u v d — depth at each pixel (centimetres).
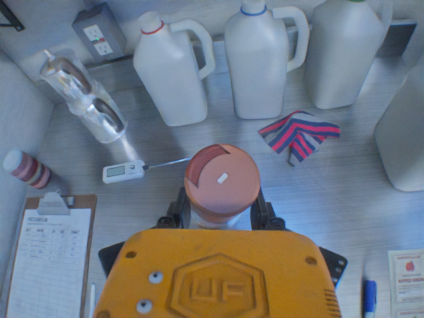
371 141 38.2
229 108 53.1
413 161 33.2
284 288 8.0
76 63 44.0
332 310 6.7
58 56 42.1
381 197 33.4
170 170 50.8
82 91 45.3
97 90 50.3
